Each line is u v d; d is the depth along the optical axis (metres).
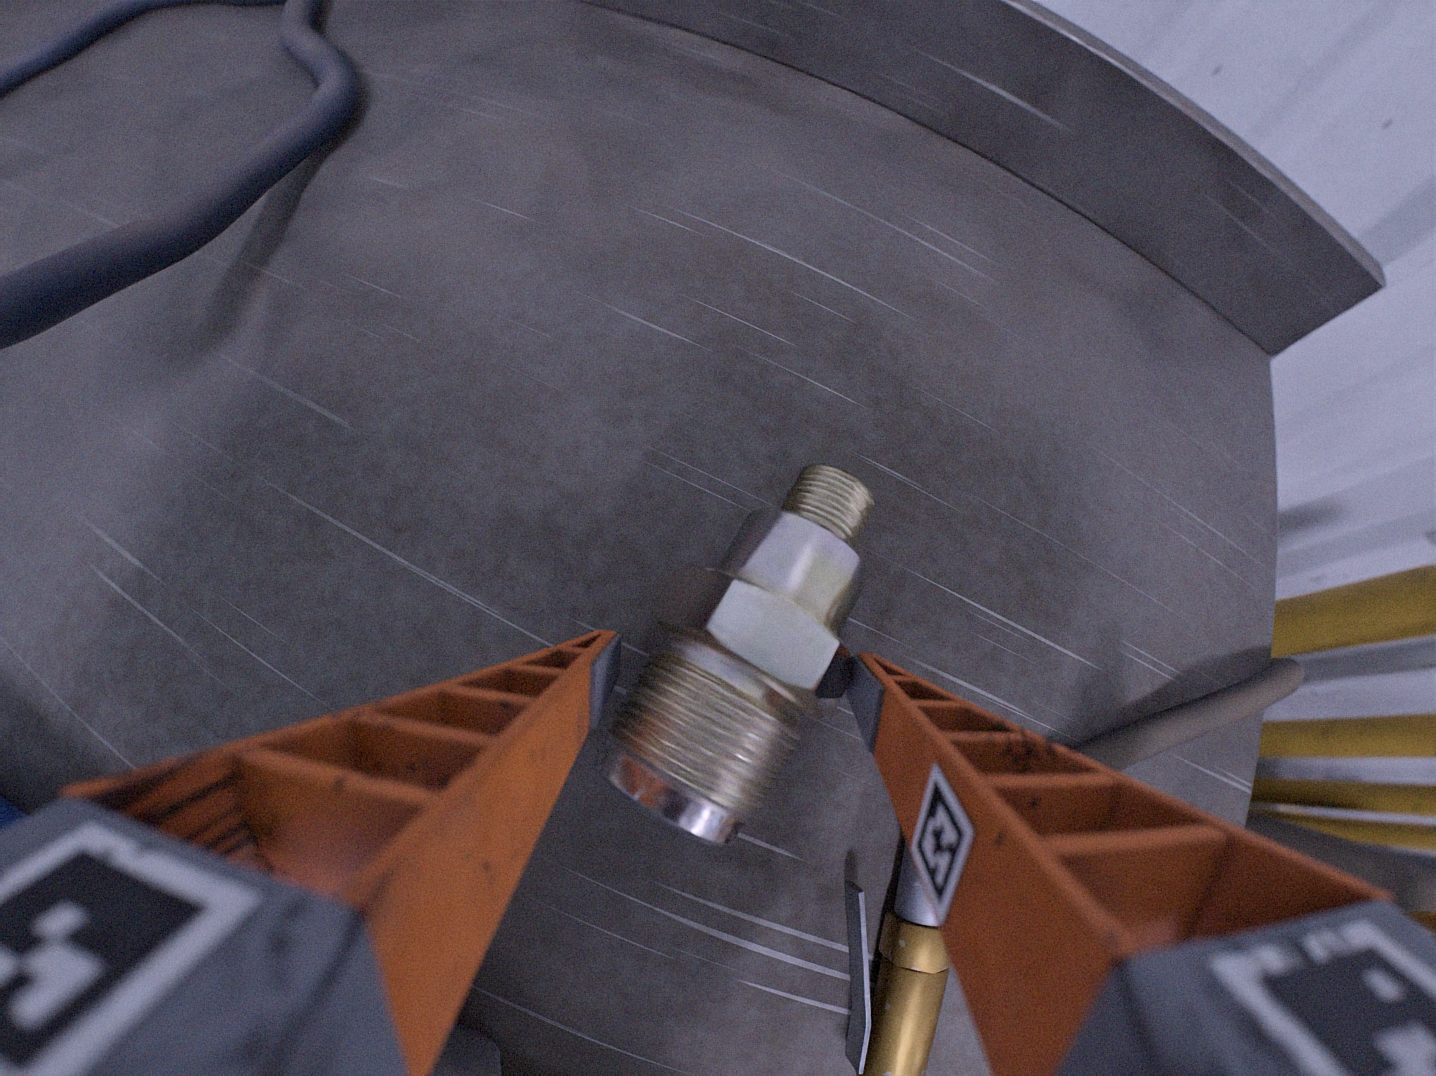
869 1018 0.099
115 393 0.120
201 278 0.133
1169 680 0.143
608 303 0.148
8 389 0.113
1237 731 0.143
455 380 0.136
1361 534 0.300
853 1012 0.105
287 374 0.130
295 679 0.111
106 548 0.110
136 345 0.124
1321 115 0.140
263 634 0.113
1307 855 0.335
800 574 0.101
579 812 0.114
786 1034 0.106
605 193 0.159
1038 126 0.170
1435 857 0.698
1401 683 0.407
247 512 0.119
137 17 0.164
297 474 0.123
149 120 0.147
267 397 0.127
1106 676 0.140
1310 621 0.276
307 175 0.148
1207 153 0.144
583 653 0.096
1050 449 0.157
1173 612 0.150
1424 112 0.116
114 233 0.090
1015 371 0.163
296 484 0.123
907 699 0.085
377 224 0.145
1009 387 0.161
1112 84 0.143
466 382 0.136
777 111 0.181
